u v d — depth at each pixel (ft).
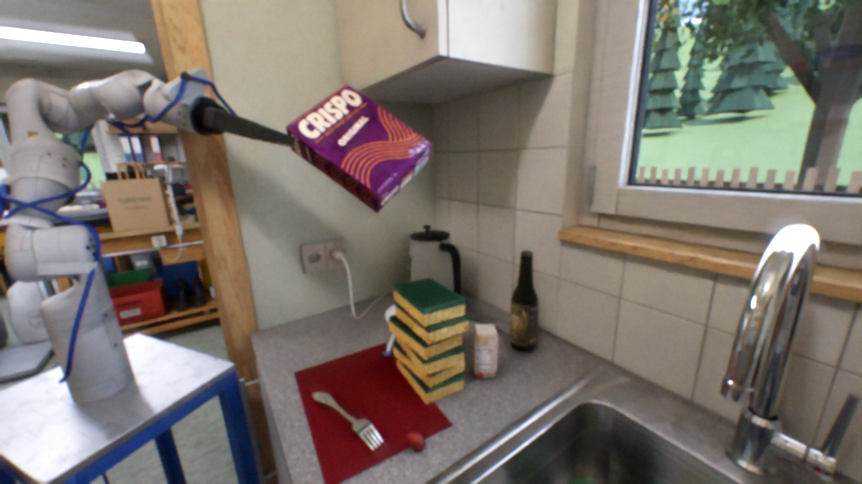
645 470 1.783
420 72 2.094
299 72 2.708
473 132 3.032
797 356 1.521
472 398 2.000
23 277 1.792
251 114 2.575
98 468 1.705
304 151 1.927
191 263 10.486
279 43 2.590
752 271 1.548
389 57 2.161
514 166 2.702
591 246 2.263
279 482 2.978
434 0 1.702
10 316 8.154
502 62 1.994
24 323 8.181
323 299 3.204
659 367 2.028
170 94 1.798
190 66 2.284
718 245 1.831
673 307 1.908
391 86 2.484
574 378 2.146
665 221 1.975
